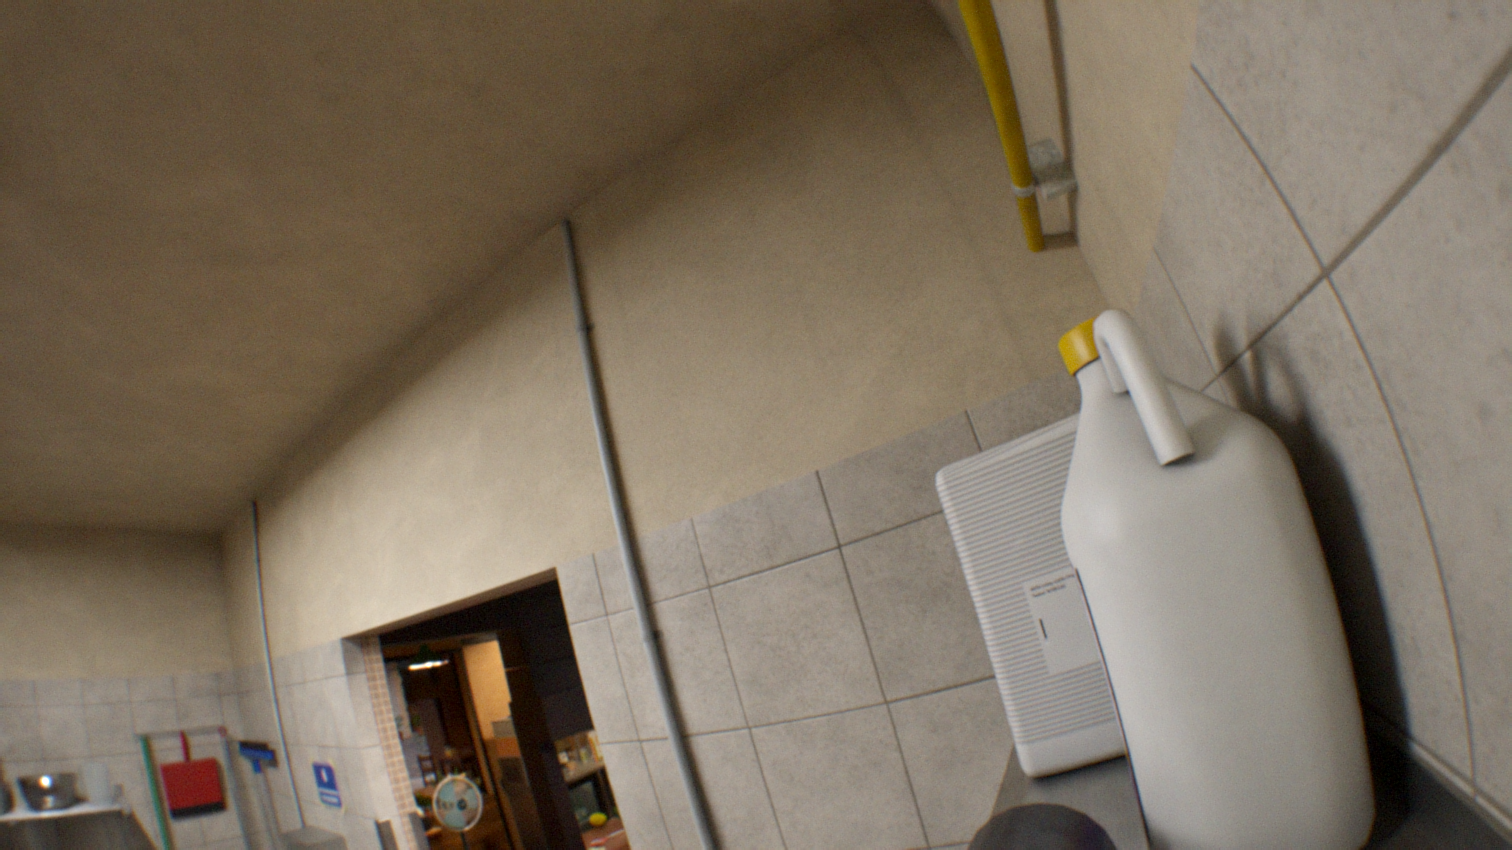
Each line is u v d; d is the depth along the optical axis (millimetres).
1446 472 116
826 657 719
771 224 850
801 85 864
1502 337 80
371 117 704
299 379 1235
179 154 588
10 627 1070
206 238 746
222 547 2003
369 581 1260
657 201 963
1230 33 150
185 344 942
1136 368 224
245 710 1754
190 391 1087
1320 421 202
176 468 1380
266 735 1616
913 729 653
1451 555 118
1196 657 193
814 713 714
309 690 1414
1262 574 186
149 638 1581
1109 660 229
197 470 1443
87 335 768
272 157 682
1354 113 108
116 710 1340
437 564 1121
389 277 1041
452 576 1091
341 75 621
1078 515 243
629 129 913
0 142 379
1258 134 166
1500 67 53
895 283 749
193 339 942
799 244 823
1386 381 141
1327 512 217
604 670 878
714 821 752
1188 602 198
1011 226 687
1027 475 431
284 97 607
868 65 813
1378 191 113
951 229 723
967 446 679
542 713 2342
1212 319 303
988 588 432
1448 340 102
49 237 550
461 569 1079
